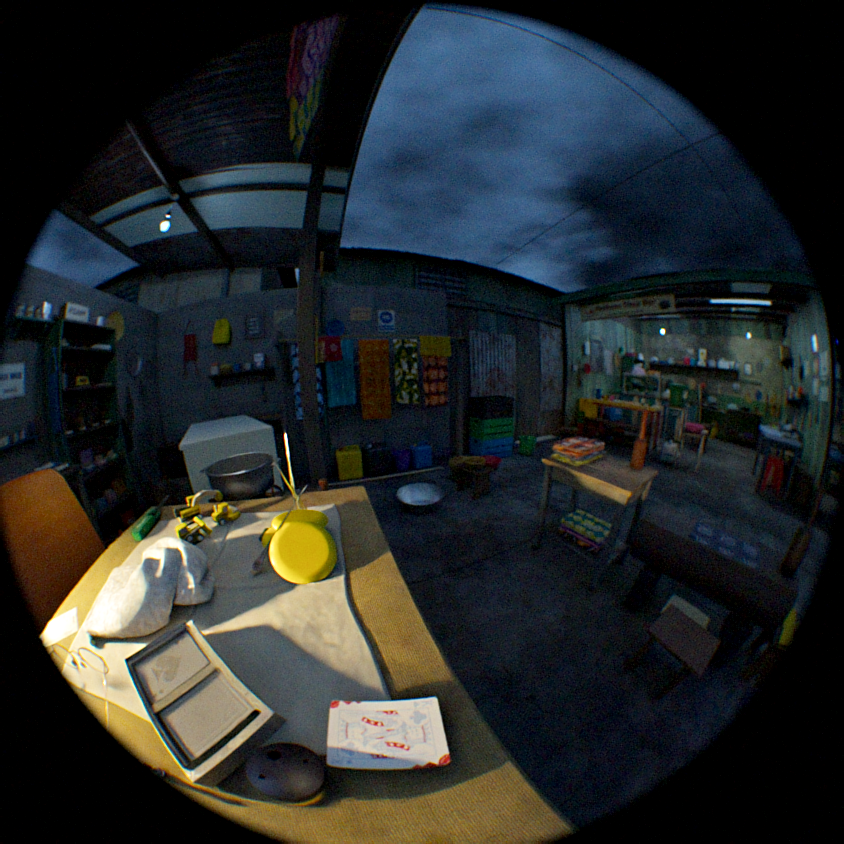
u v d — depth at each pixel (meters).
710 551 0.440
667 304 1.931
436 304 2.858
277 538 0.296
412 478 2.682
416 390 2.766
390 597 0.267
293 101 0.186
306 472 2.698
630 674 0.421
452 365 3.192
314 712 0.111
